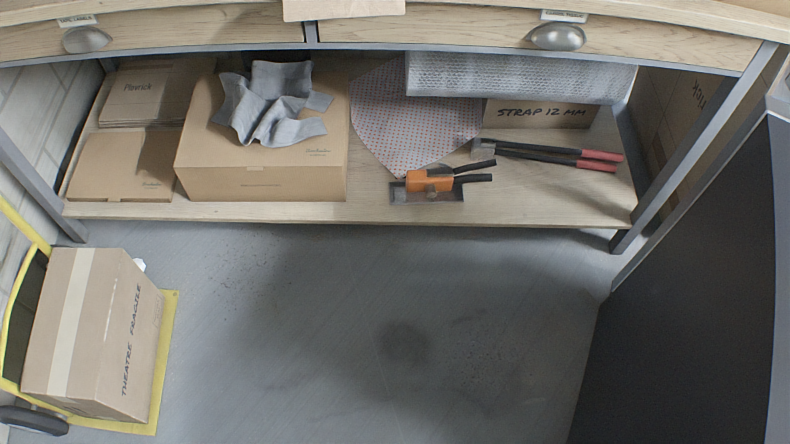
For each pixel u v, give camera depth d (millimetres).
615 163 1470
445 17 800
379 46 857
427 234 1539
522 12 785
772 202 628
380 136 1500
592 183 1433
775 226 603
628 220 1374
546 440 1247
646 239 1539
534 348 1370
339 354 1358
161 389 1290
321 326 1396
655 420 778
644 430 804
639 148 1717
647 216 1315
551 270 1485
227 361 1341
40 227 1414
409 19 806
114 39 825
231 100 1332
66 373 1005
